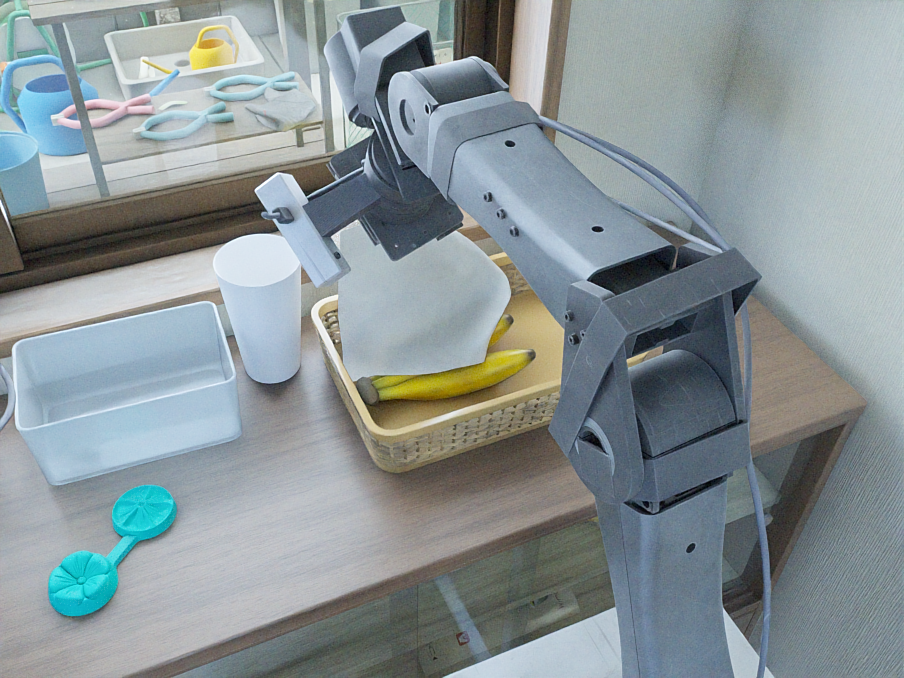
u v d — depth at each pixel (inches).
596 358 17.12
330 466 35.42
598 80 41.20
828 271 41.81
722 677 21.35
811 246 42.39
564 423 19.34
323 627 39.07
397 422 36.82
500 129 21.11
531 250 19.09
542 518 33.83
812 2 38.56
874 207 38.36
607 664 30.02
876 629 45.31
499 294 38.88
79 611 30.23
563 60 39.08
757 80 42.81
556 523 34.15
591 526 43.40
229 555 32.26
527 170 20.25
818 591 48.78
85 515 33.39
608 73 41.19
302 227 26.55
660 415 17.85
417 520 33.61
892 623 44.13
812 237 42.18
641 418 17.72
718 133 46.40
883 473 41.99
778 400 38.79
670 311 16.51
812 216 41.82
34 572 31.55
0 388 38.24
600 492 18.95
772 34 41.16
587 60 40.21
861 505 43.92
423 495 34.48
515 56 41.22
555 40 38.24
